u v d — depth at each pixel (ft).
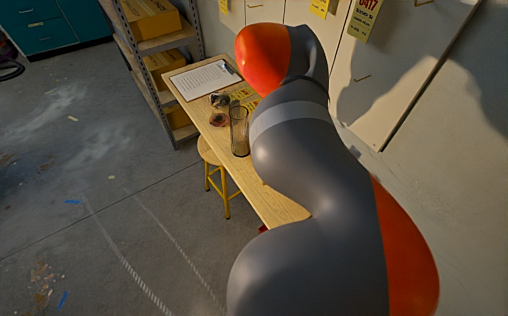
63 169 6.515
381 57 1.966
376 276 0.710
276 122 1.087
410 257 0.756
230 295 0.815
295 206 2.722
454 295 2.515
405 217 0.854
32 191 6.106
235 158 3.100
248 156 3.124
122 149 6.962
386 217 0.828
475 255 2.115
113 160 6.727
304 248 0.777
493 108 1.553
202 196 6.131
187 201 6.040
